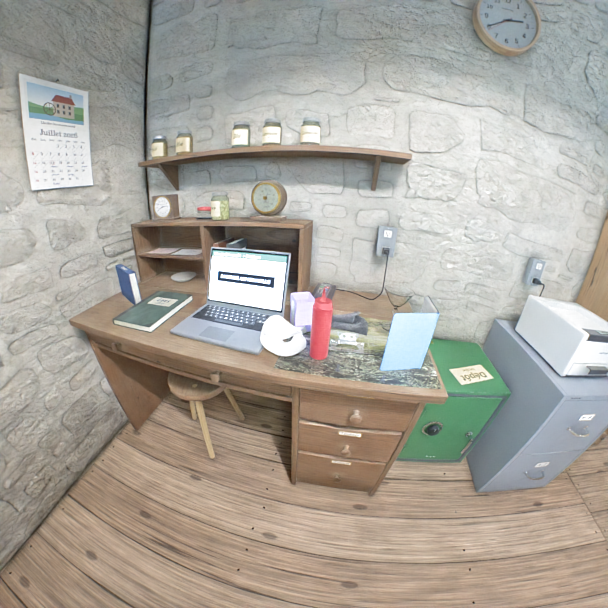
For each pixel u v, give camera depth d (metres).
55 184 0.601
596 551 0.439
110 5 0.487
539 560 0.496
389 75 0.719
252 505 0.840
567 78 0.521
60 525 0.537
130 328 0.723
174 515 0.735
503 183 0.805
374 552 0.666
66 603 0.327
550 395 0.602
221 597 0.489
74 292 0.793
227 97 0.863
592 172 0.654
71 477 0.710
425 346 0.599
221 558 0.617
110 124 0.757
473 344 1.118
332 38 0.686
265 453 1.095
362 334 0.786
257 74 0.798
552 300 0.815
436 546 0.656
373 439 0.701
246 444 1.132
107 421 0.974
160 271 1.255
